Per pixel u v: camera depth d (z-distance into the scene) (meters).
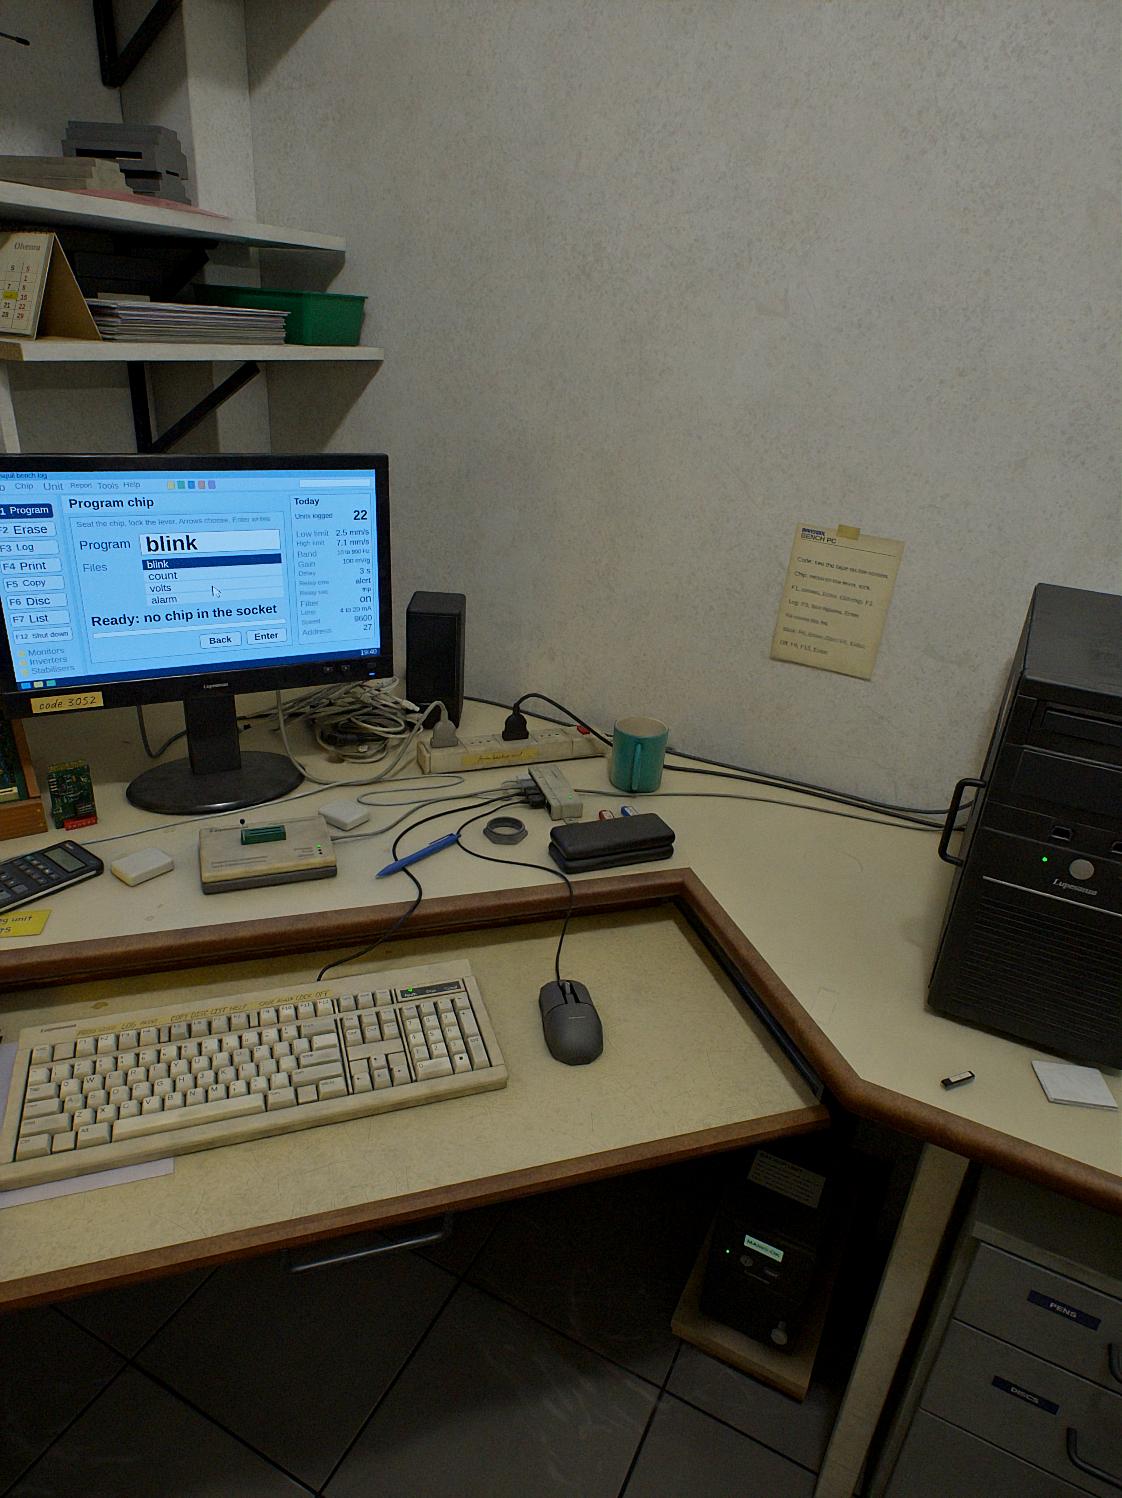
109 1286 0.738
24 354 1.003
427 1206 0.815
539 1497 1.193
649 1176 1.655
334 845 1.174
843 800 1.373
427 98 1.353
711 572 1.406
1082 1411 0.902
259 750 1.405
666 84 1.205
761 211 1.206
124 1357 1.317
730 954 1.056
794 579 1.350
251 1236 0.773
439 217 1.407
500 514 1.536
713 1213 1.594
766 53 1.143
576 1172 0.858
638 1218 1.576
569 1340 1.379
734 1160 1.699
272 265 1.570
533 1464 1.227
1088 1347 0.874
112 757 1.352
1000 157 1.074
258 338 1.316
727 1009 1.077
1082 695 0.780
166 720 1.481
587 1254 1.508
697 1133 0.904
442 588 1.641
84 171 1.235
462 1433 1.255
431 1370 1.327
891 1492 1.060
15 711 1.085
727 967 1.144
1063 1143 0.810
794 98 1.146
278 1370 1.313
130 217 1.137
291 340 1.404
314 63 1.413
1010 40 1.034
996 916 0.879
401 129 1.386
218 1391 1.282
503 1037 1.010
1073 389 1.119
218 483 1.102
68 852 1.092
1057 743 0.804
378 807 1.270
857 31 1.094
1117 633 0.936
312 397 1.626
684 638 1.463
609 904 1.234
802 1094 0.964
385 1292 1.427
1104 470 1.134
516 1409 1.287
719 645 1.440
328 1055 0.929
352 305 1.454
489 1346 1.363
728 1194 1.304
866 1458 1.260
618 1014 1.056
